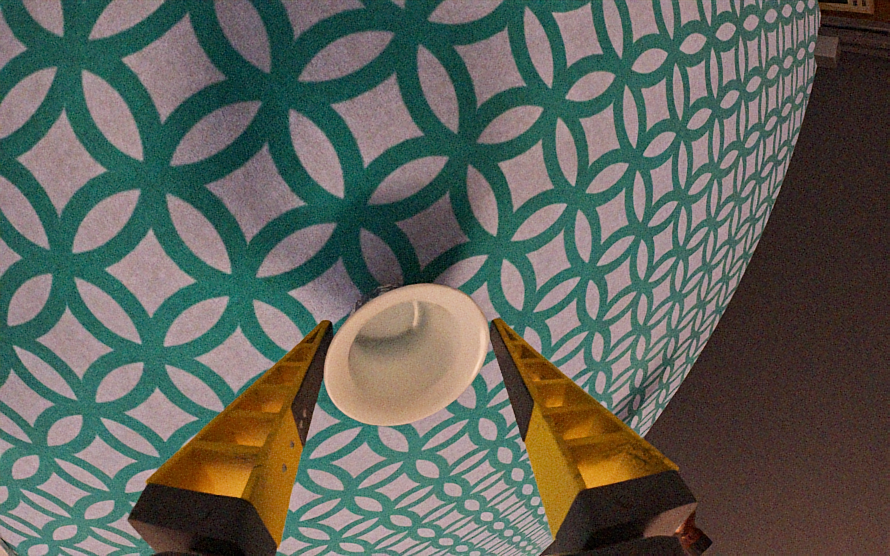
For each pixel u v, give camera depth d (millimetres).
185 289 150
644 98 211
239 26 110
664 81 211
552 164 206
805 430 333
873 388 259
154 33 96
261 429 103
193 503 67
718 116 256
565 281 261
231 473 90
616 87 198
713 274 390
